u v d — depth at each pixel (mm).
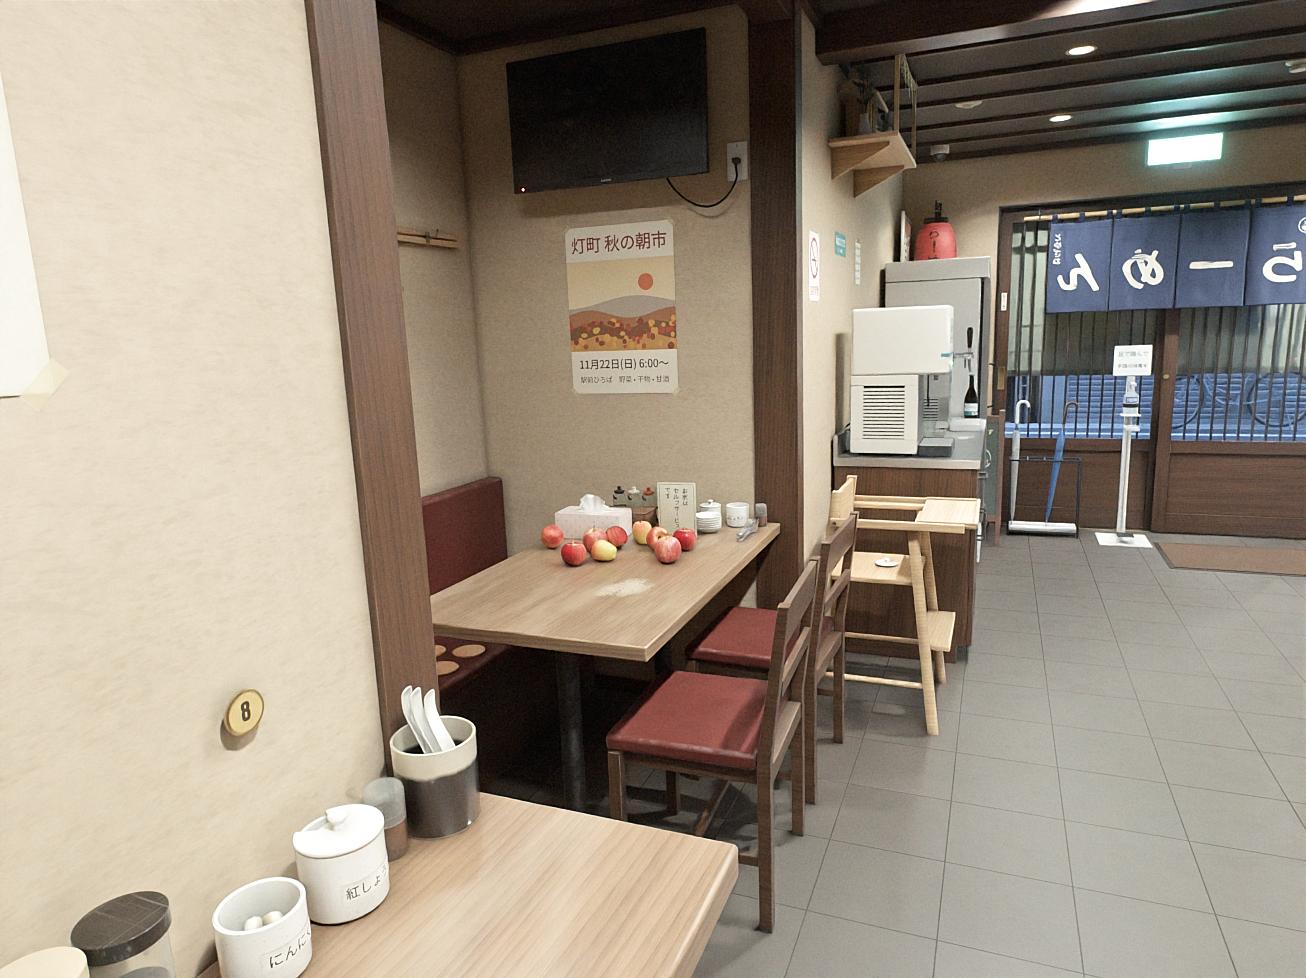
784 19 2571
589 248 2969
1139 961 1804
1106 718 2896
